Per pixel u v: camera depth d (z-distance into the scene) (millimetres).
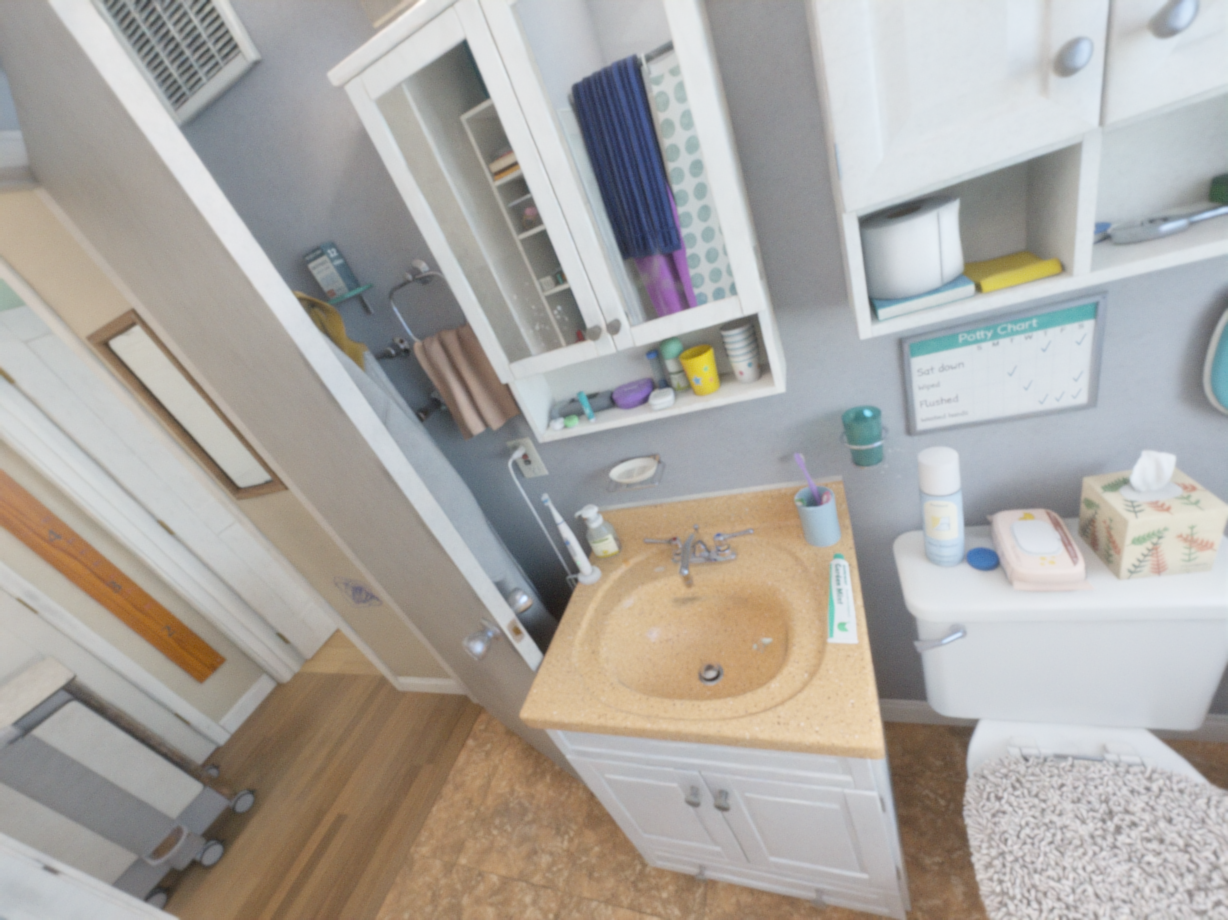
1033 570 792
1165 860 729
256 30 842
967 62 506
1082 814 804
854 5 505
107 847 1617
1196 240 564
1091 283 597
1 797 1445
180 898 1802
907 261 658
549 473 1249
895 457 967
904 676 1317
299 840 1820
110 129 615
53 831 1523
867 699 729
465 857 1547
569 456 1198
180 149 583
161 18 857
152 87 927
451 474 1071
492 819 1617
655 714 846
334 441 874
